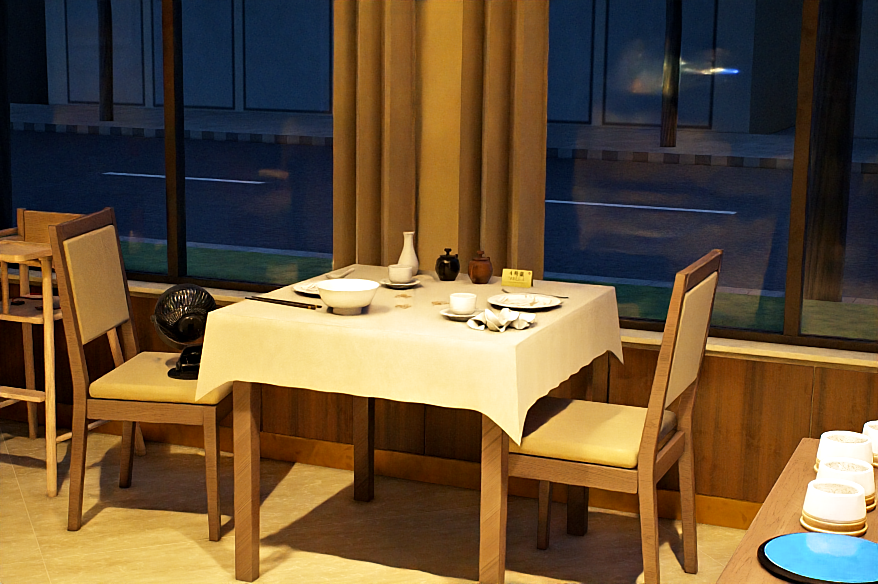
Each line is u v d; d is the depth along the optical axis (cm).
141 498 447.7
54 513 433.0
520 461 362.2
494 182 433.2
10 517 429.0
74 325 406.1
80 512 418.4
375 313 368.1
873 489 222.0
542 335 352.0
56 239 402.0
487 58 427.7
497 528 348.9
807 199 415.1
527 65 422.6
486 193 432.7
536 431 365.7
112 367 511.5
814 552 199.3
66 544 407.4
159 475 470.8
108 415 410.0
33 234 483.1
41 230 481.5
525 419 376.7
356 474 446.8
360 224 452.1
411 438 467.4
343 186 455.5
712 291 372.4
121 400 409.1
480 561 352.3
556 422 374.3
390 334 346.7
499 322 349.2
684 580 386.9
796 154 412.2
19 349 527.3
